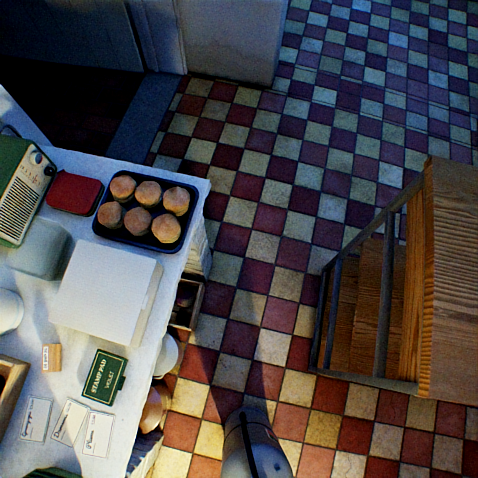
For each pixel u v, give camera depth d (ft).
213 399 4.558
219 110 6.083
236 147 5.839
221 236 5.310
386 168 5.873
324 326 4.735
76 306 2.114
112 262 2.219
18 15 5.335
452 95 6.588
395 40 7.028
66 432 2.106
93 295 2.143
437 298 1.827
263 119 6.063
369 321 3.438
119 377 2.191
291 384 4.671
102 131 5.836
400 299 3.526
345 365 3.977
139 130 5.871
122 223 2.537
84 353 2.286
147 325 2.375
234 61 5.830
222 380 4.646
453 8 7.542
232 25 5.090
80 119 5.909
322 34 6.932
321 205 5.564
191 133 5.890
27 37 5.757
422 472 4.347
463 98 6.583
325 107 6.238
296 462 4.339
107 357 2.227
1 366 2.199
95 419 2.145
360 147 5.983
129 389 2.230
